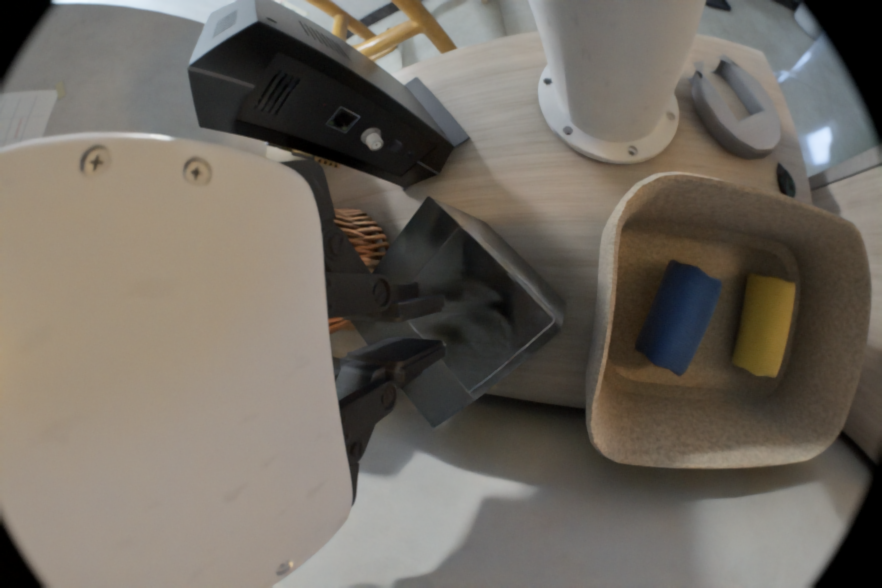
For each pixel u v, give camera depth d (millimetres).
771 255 92
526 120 195
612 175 167
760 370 83
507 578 73
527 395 225
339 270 77
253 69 72
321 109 116
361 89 114
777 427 64
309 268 53
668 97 89
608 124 133
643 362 166
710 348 133
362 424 76
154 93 214
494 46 192
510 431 198
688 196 89
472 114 218
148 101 210
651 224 150
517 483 138
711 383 132
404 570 81
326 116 122
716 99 85
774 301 76
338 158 159
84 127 117
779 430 60
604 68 82
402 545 96
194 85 60
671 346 123
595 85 101
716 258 126
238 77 71
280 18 70
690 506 75
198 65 54
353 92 115
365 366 97
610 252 103
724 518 52
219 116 83
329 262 73
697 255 135
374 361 100
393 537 101
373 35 1063
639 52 60
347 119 137
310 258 53
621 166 162
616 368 178
